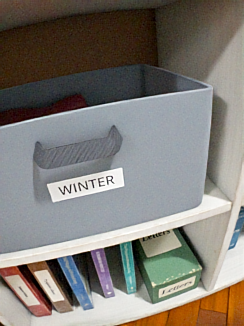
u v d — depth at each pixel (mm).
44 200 294
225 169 375
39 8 285
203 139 302
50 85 496
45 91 500
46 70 512
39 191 285
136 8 471
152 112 266
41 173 273
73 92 517
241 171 332
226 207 372
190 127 288
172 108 269
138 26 506
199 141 302
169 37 461
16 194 280
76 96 454
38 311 502
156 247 569
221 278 556
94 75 508
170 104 266
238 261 590
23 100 498
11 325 412
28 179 273
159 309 513
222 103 343
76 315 522
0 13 249
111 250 696
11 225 302
